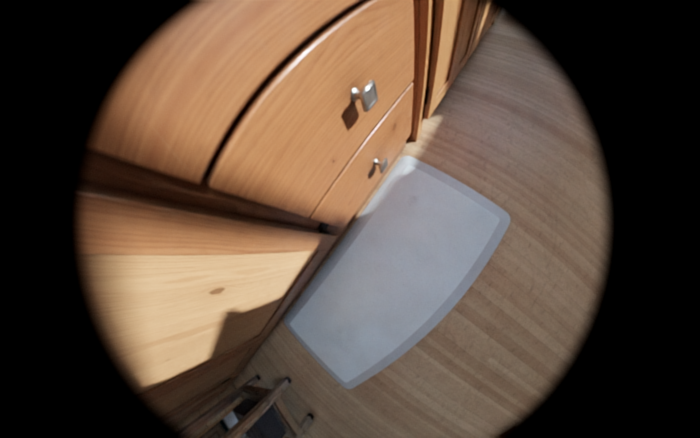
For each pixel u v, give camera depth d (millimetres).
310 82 104
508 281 284
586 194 174
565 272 196
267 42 59
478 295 318
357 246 489
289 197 186
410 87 222
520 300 256
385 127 256
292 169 161
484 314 298
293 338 547
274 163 138
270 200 163
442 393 282
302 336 519
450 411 248
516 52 272
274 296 348
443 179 406
